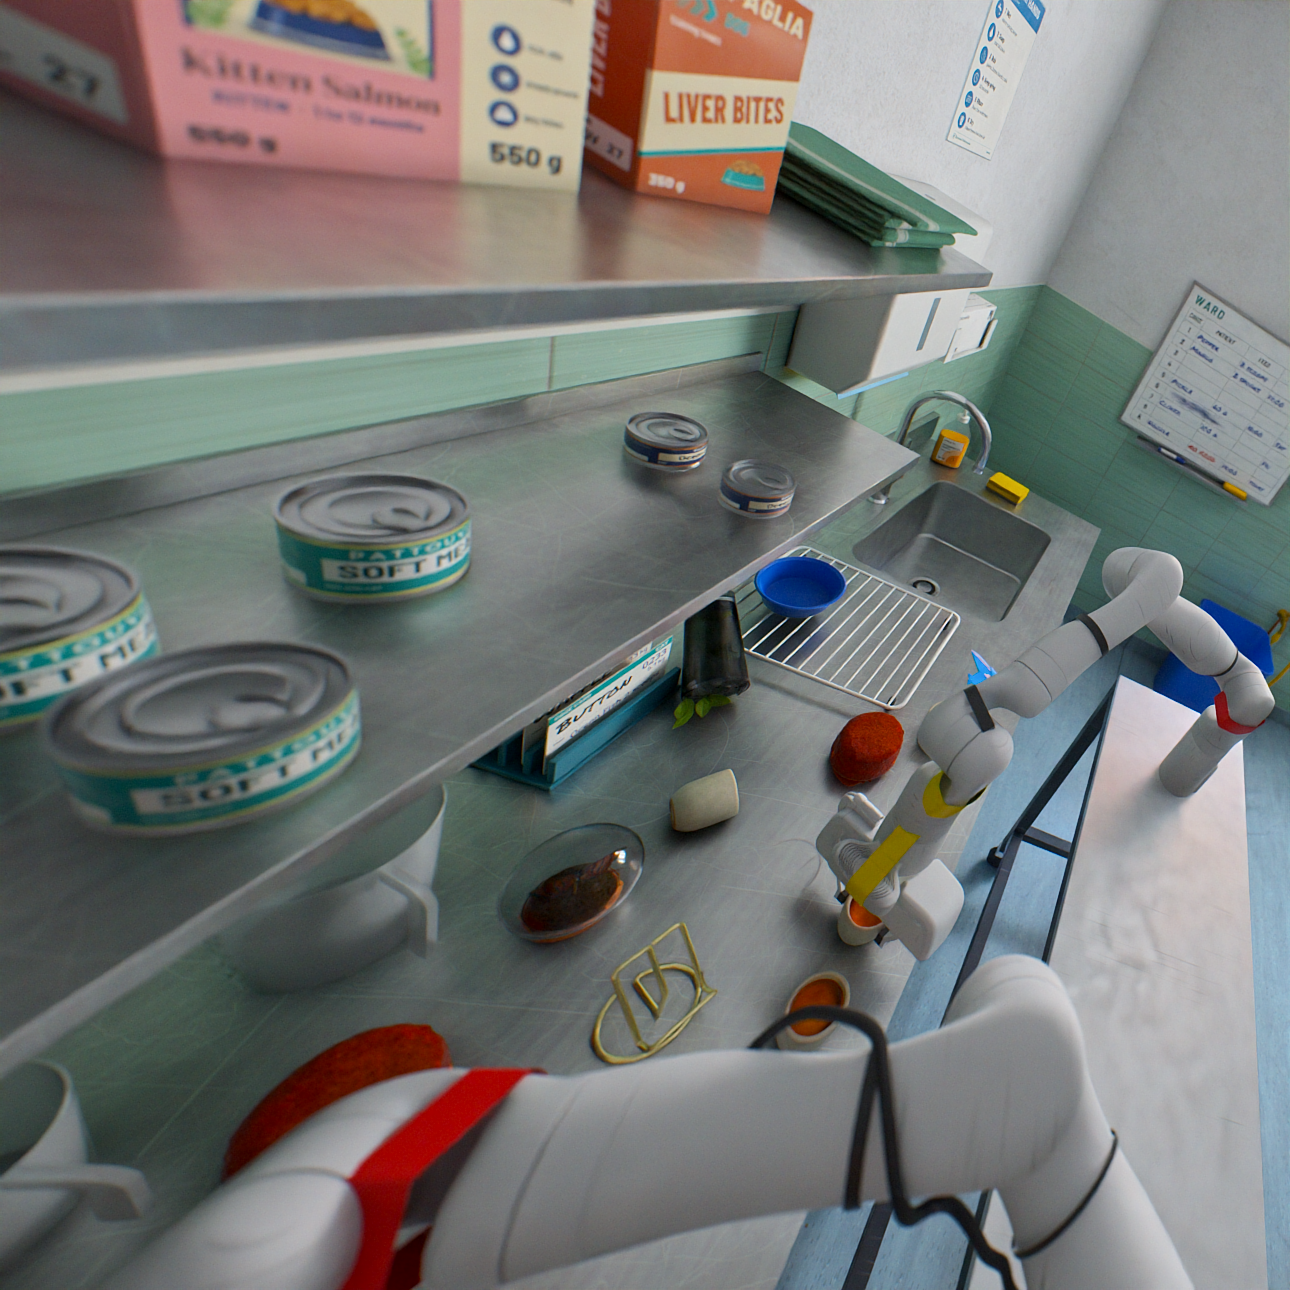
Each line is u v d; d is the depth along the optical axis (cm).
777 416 75.0
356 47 21.9
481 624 39.1
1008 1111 30.8
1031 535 160.8
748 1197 27.1
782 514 61.8
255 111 20.5
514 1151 25.5
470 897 53.5
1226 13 168.8
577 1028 50.9
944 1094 30.3
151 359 16.0
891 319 83.9
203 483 36.2
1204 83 176.4
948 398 119.8
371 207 22.6
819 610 93.8
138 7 17.4
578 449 54.5
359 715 32.5
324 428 40.7
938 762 56.4
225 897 25.7
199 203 18.5
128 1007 41.1
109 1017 40.5
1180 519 244.7
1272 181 187.7
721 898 62.9
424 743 33.0
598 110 34.6
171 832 26.2
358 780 30.6
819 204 52.1
